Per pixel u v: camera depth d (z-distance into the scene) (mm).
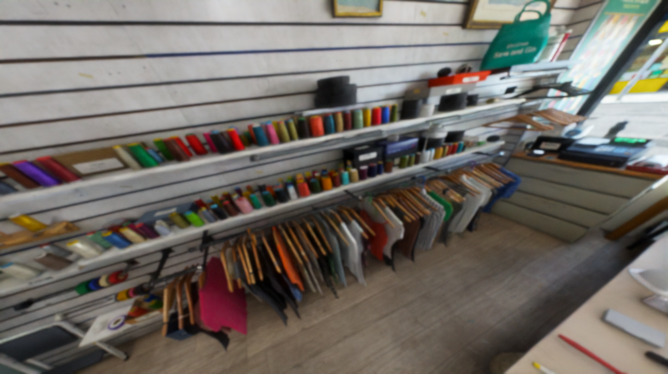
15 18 482
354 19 774
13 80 535
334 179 989
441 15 904
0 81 528
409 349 1160
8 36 493
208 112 763
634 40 1484
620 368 550
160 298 1184
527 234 1889
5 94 552
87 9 516
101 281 901
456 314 1306
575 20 1242
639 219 1526
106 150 619
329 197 1346
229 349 1272
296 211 1297
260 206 902
